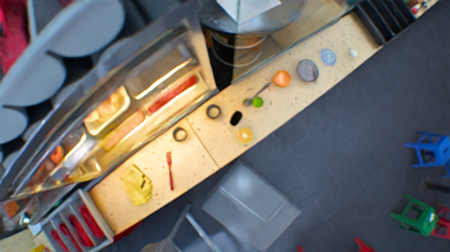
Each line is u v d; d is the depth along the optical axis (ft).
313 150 5.534
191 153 2.756
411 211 5.412
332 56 2.793
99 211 2.711
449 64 5.706
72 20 0.467
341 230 5.412
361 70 5.651
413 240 5.348
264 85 2.798
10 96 0.521
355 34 2.846
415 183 5.464
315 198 5.469
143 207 2.719
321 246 5.390
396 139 5.544
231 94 2.792
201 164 2.750
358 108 5.591
